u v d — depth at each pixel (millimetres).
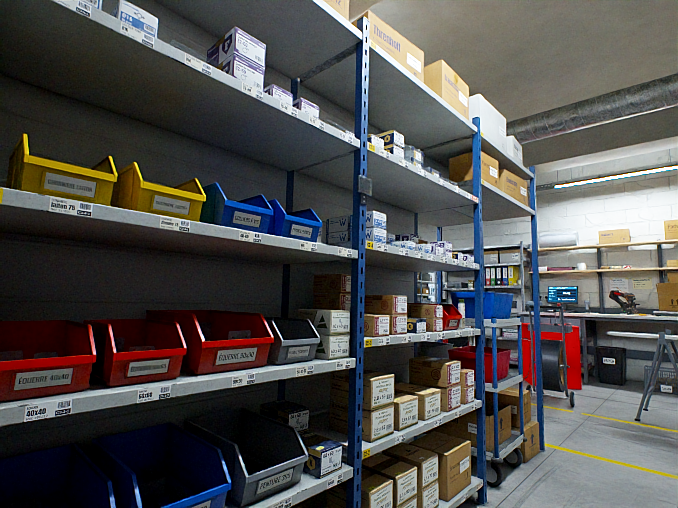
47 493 935
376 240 1404
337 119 1872
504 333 6097
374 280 2013
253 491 985
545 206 6263
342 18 1316
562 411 3630
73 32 787
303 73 1606
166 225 832
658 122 4419
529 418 2620
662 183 5276
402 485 1449
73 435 1018
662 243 5111
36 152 996
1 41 821
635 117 4573
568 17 3081
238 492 977
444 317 1788
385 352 2045
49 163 706
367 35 1413
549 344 4048
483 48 3481
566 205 6055
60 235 952
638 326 5295
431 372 1789
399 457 1642
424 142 2264
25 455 909
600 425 3229
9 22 762
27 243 970
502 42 3395
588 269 5765
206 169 1345
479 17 3106
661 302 4609
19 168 717
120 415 1101
